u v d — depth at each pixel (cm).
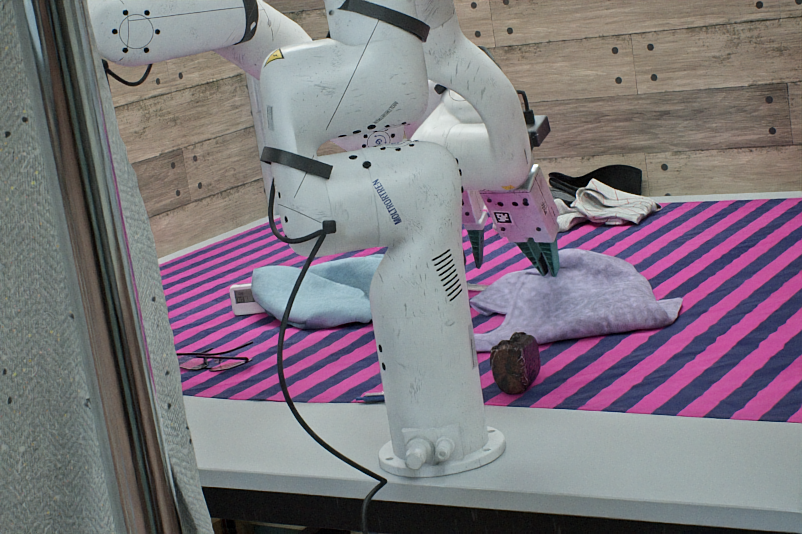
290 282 225.0
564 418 164.2
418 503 153.6
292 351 206.9
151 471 59.3
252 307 230.5
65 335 86.8
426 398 152.7
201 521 92.2
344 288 224.6
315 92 147.3
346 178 148.4
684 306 199.9
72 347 86.7
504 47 281.8
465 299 153.7
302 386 189.9
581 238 248.6
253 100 308.6
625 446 153.2
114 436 58.8
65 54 56.0
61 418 87.4
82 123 56.6
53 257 86.4
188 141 293.5
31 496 87.8
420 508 153.6
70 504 87.8
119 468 59.1
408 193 148.6
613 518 141.5
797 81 255.9
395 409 154.8
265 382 194.2
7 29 83.2
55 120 56.4
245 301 230.9
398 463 155.0
